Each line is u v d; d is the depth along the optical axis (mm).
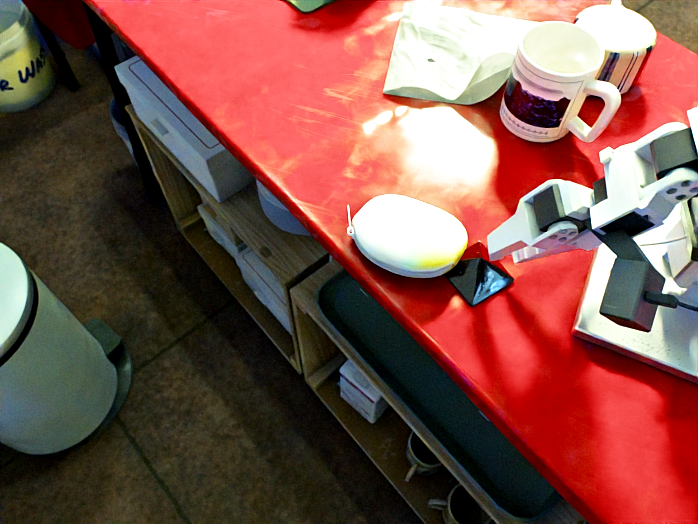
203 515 1122
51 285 1386
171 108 925
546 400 472
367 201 577
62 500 1135
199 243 1385
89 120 1670
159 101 933
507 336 501
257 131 626
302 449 1188
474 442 747
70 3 1254
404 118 637
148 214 1497
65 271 1406
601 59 553
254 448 1188
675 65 684
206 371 1275
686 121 637
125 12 731
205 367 1280
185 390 1252
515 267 537
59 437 1119
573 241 456
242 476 1160
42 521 1115
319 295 845
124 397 1236
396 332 828
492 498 699
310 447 1190
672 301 375
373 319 839
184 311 1351
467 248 544
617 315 387
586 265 539
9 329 859
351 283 870
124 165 1582
